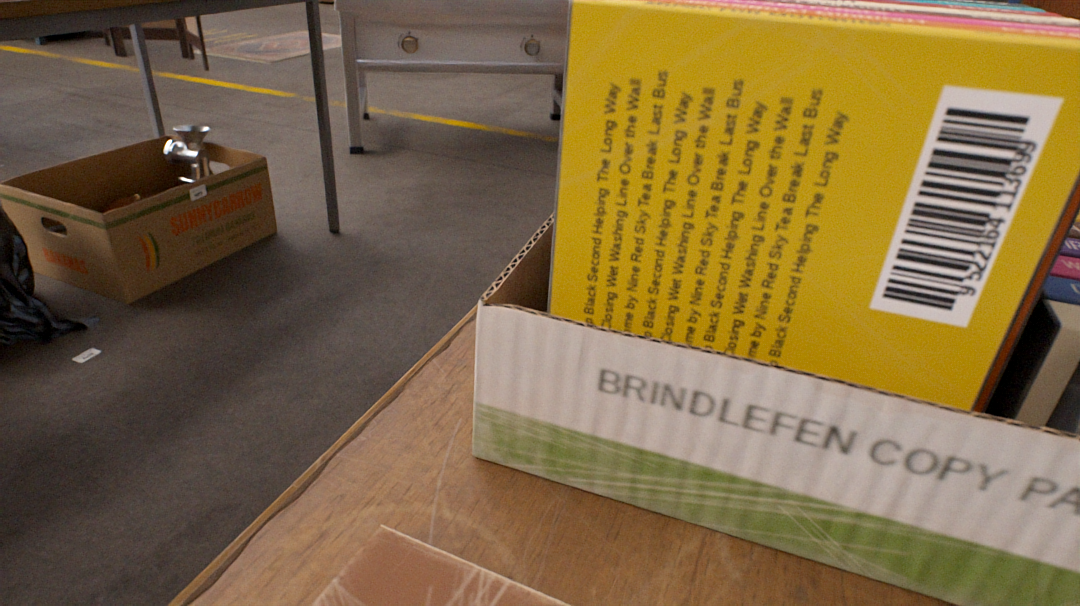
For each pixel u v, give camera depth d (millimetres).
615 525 218
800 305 194
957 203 169
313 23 1823
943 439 174
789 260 190
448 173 2649
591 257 211
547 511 222
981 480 176
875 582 204
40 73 3732
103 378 1444
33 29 1192
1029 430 165
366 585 188
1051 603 185
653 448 210
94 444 1272
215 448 1277
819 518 200
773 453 195
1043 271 180
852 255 183
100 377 1446
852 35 161
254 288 1804
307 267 1920
